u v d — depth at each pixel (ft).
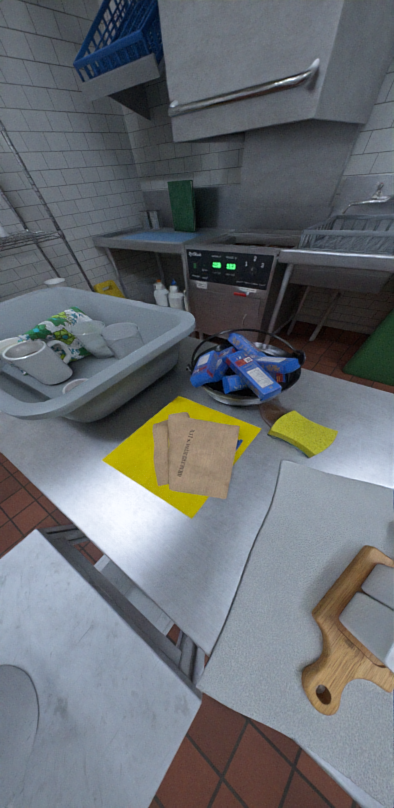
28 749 0.743
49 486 1.010
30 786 0.707
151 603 2.102
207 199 4.856
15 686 0.823
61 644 0.921
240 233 4.694
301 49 1.966
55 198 4.424
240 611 0.672
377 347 4.225
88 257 5.515
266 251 3.458
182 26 2.193
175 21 2.190
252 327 4.913
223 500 0.912
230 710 2.092
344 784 0.481
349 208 3.821
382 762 0.491
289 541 0.791
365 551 0.731
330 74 2.048
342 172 3.483
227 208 4.796
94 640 0.922
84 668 0.870
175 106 2.570
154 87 3.896
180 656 0.958
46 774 0.719
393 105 2.876
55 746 0.754
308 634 0.633
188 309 5.713
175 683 0.829
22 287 4.883
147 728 0.765
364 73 2.395
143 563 0.783
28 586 1.063
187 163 4.555
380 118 3.001
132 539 0.838
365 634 0.529
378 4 1.980
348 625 0.584
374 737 0.514
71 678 0.855
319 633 0.633
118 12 3.216
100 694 0.823
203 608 0.691
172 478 0.929
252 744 1.961
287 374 1.228
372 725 0.525
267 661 0.604
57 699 0.823
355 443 1.048
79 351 1.614
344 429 1.106
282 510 0.859
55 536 1.281
